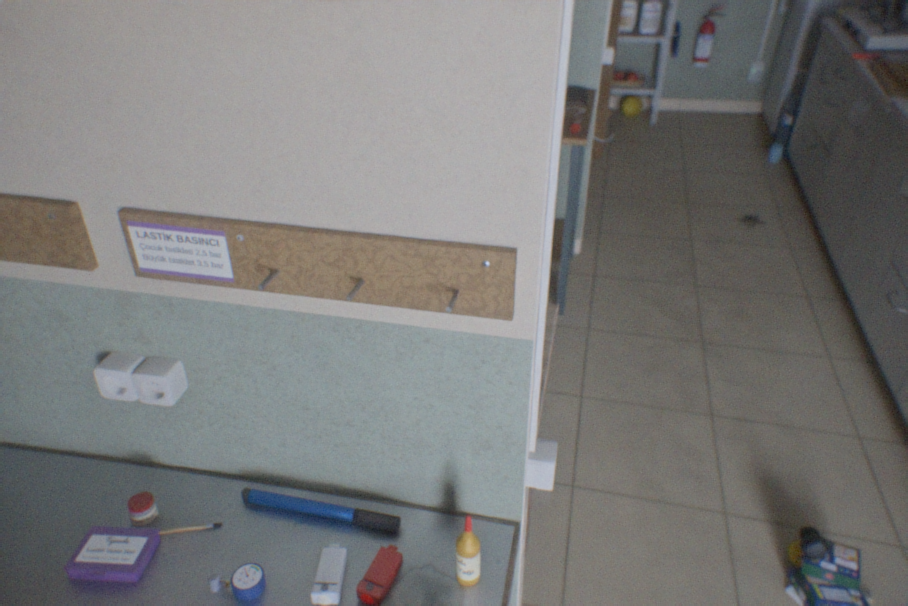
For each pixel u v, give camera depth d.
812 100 4.421
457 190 0.973
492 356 1.106
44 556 1.240
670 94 5.752
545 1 0.830
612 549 2.330
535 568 2.271
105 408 1.358
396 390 1.185
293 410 1.260
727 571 2.272
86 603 1.166
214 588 1.167
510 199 0.963
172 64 0.970
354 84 0.928
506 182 0.952
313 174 1.008
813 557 2.140
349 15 0.885
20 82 1.035
